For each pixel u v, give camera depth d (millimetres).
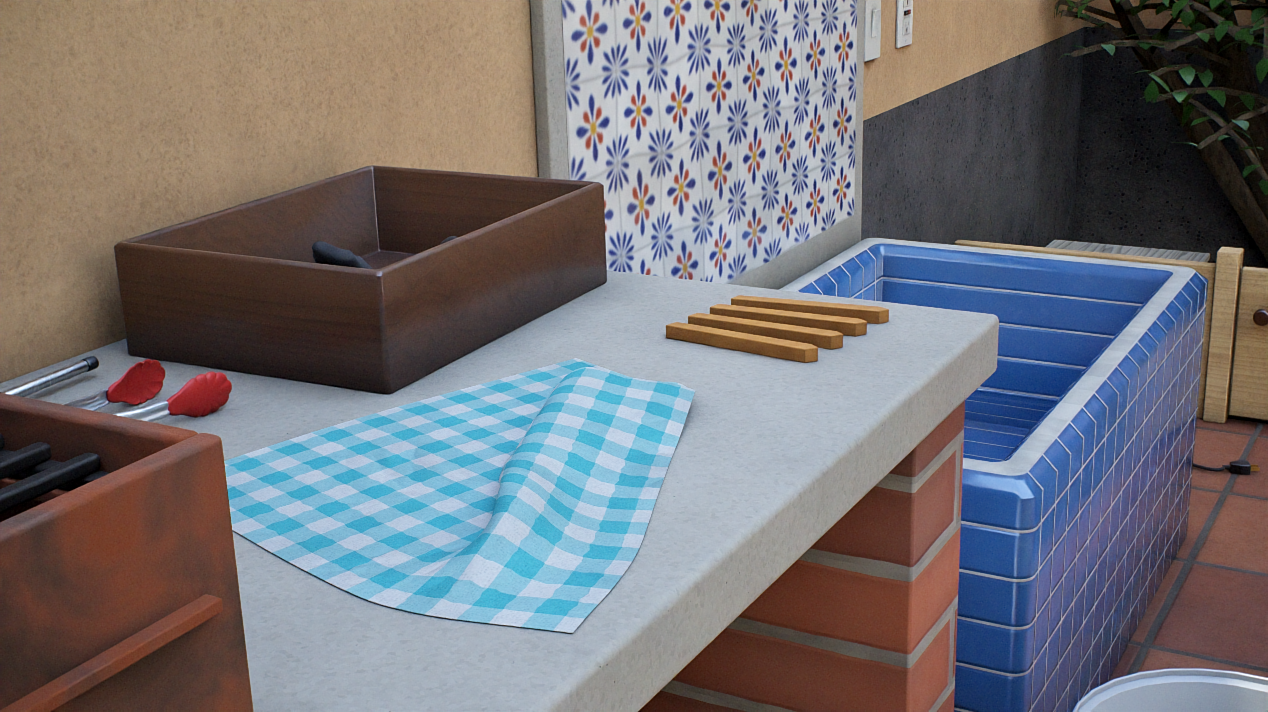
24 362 1203
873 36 2605
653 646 799
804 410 1070
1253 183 3647
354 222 1461
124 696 594
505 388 1130
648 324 1275
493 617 792
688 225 2094
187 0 1301
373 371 1126
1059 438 1736
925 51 2875
